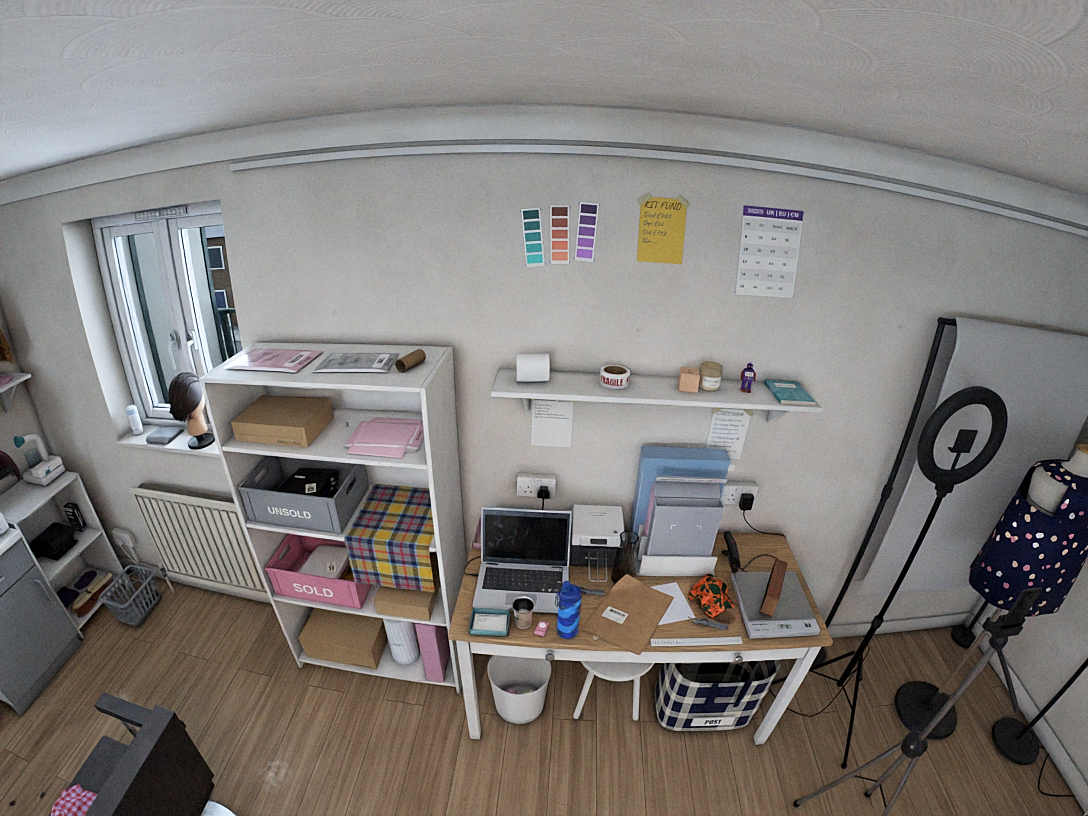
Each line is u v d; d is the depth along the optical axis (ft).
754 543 6.443
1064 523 3.919
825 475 6.243
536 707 6.310
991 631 3.146
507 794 5.450
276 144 4.904
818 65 1.984
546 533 5.987
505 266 5.416
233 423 5.259
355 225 5.309
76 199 5.245
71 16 1.029
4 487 6.196
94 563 7.814
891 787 5.036
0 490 6.112
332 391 6.141
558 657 5.236
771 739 6.005
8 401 6.132
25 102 1.774
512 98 4.077
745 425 6.010
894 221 4.804
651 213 5.058
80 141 3.439
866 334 5.392
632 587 5.740
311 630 6.905
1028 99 1.579
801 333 5.466
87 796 3.346
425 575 5.775
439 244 5.356
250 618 7.746
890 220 4.806
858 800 4.970
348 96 3.545
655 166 4.851
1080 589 5.054
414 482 6.631
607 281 5.408
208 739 5.601
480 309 5.641
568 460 6.390
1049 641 5.423
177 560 7.534
